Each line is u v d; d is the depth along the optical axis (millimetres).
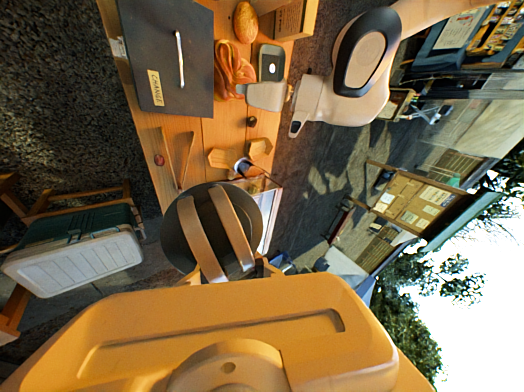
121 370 72
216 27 379
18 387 59
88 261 718
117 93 896
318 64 1608
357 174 4245
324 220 4672
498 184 19443
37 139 811
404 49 2407
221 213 145
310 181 2852
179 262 180
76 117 851
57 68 739
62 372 68
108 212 848
